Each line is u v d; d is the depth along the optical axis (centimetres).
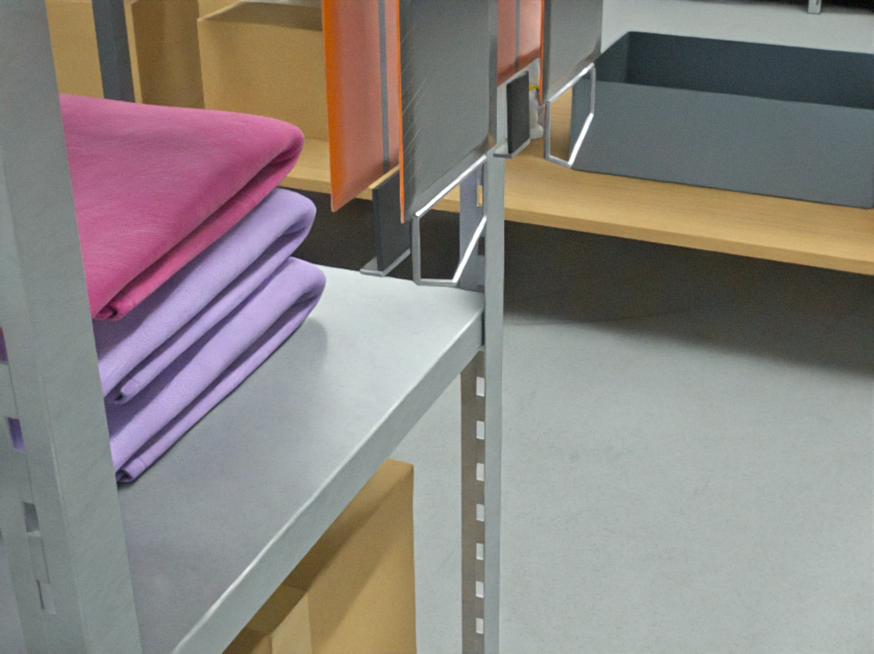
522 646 145.7
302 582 89.6
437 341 91.1
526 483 174.9
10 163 45.3
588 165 217.5
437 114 54.1
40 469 51.0
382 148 57.0
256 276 86.8
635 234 197.8
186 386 79.4
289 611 87.0
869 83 226.1
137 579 67.6
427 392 87.9
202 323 80.4
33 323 48.0
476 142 58.8
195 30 281.2
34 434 50.3
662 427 187.2
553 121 243.1
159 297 78.0
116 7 219.7
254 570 68.8
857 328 214.1
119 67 223.4
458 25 54.5
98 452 53.2
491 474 102.9
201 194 78.8
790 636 146.5
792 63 230.0
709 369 202.4
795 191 205.1
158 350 76.6
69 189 48.6
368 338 91.6
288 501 73.8
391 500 99.8
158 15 264.1
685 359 205.4
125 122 87.4
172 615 65.0
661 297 225.6
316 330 92.8
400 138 51.2
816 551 160.5
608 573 157.3
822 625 148.1
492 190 91.8
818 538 162.9
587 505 170.1
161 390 78.7
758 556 159.8
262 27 230.4
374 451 81.1
